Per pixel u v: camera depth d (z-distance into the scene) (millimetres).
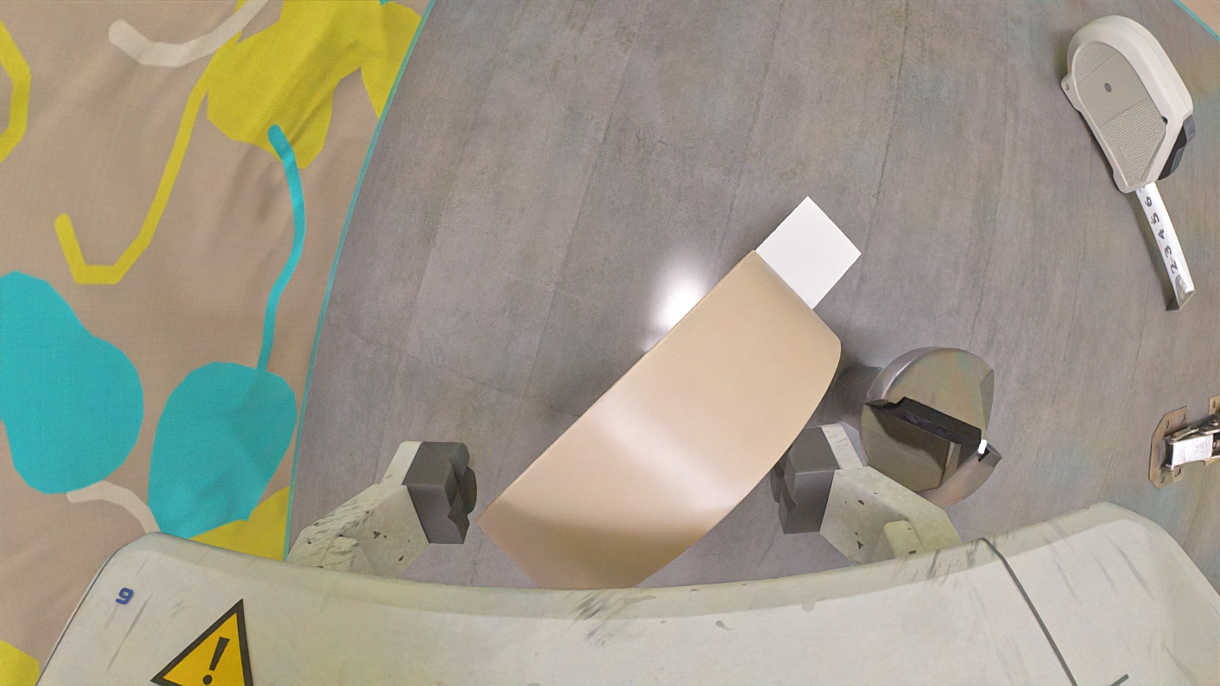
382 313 246
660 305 226
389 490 101
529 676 56
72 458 112
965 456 114
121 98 103
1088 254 191
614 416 91
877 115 210
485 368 238
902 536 77
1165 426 180
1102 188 189
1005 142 199
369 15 201
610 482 91
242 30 139
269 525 238
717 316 98
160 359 150
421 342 243
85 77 87
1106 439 189
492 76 237
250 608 62
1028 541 61
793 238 191
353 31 197
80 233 104
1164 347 181
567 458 93
